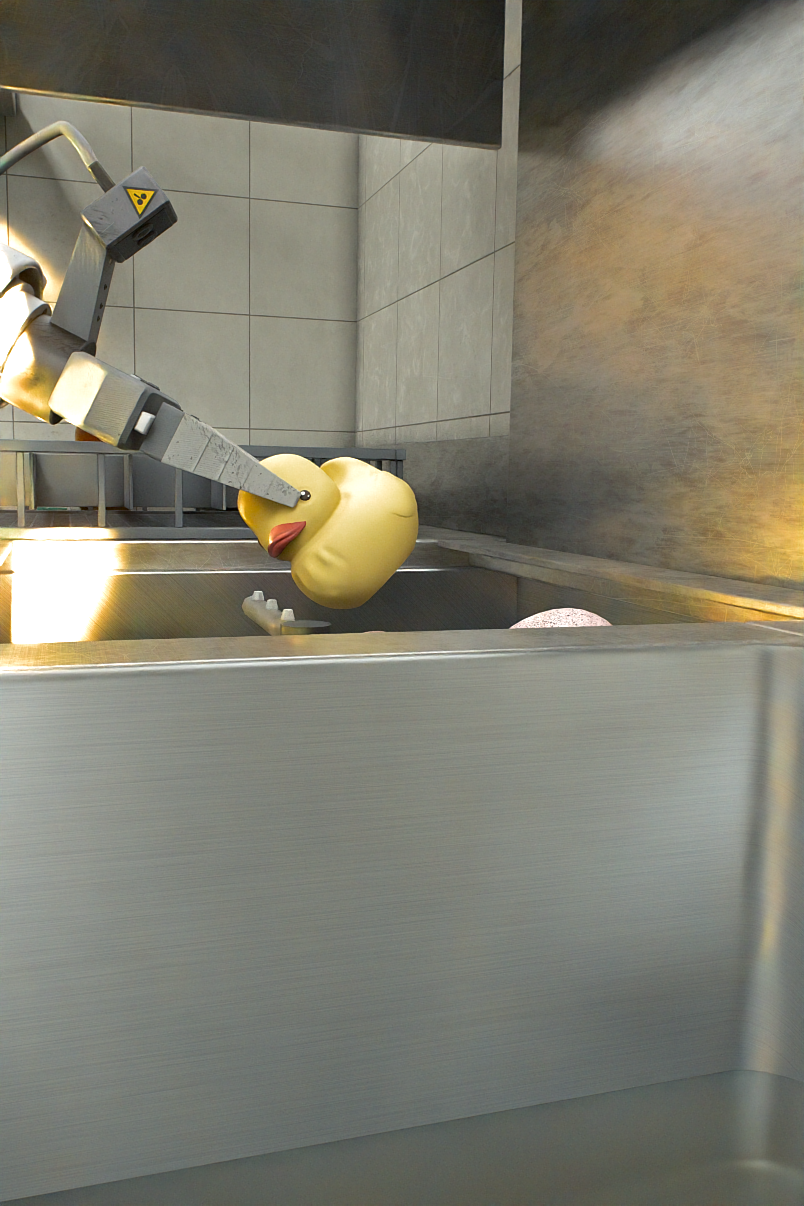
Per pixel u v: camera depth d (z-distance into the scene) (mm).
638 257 885
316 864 403
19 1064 378
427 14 1095
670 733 445
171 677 378
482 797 421
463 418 1422
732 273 762
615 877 445
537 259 1072
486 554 1046
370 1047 419
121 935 384
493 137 1131
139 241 570
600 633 482
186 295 1830
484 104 1124
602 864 442
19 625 1030
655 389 864
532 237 1082
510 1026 438
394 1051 423
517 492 1130
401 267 1667
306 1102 414
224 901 394
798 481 698
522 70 1098
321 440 1932
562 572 971
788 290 704
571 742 431
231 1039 401
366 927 413
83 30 998
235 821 392
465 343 1410
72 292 555
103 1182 392
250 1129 408
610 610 982
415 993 423
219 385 1865
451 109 1114
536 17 1064
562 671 426
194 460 530
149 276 1808
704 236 794
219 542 1111
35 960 375
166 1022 393
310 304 1897
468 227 1392
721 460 779
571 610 589
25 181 1732
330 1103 417
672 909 455
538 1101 446
